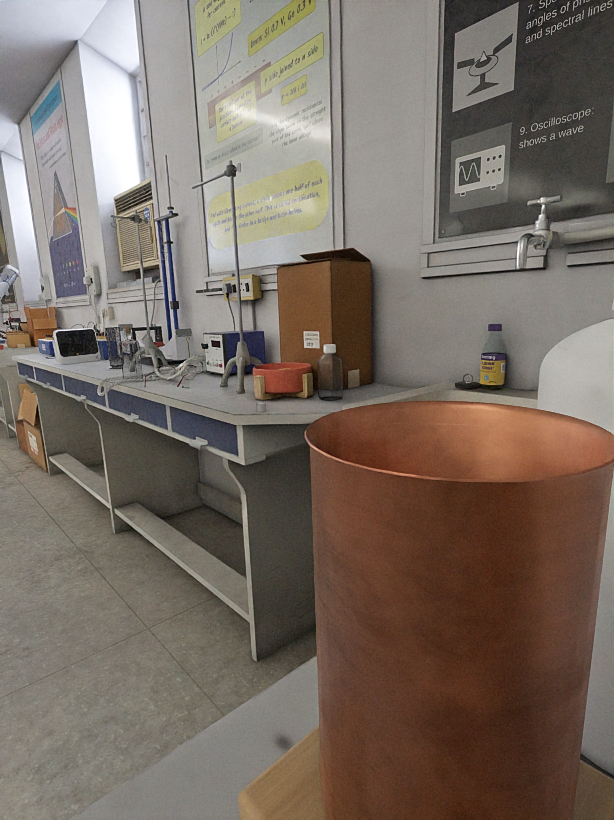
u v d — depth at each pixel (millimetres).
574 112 922
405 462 179
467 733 112
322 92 1383
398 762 121
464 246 1128
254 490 1234
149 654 1374
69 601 1642
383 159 1271
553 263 1000
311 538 1399
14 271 4130
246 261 1800
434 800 119
